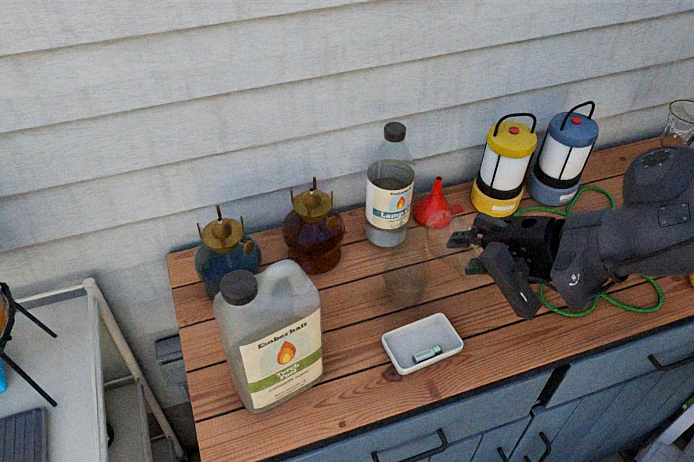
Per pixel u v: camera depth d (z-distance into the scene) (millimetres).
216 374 896
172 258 1059
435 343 936
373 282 1026
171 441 1498
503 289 763
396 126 924
